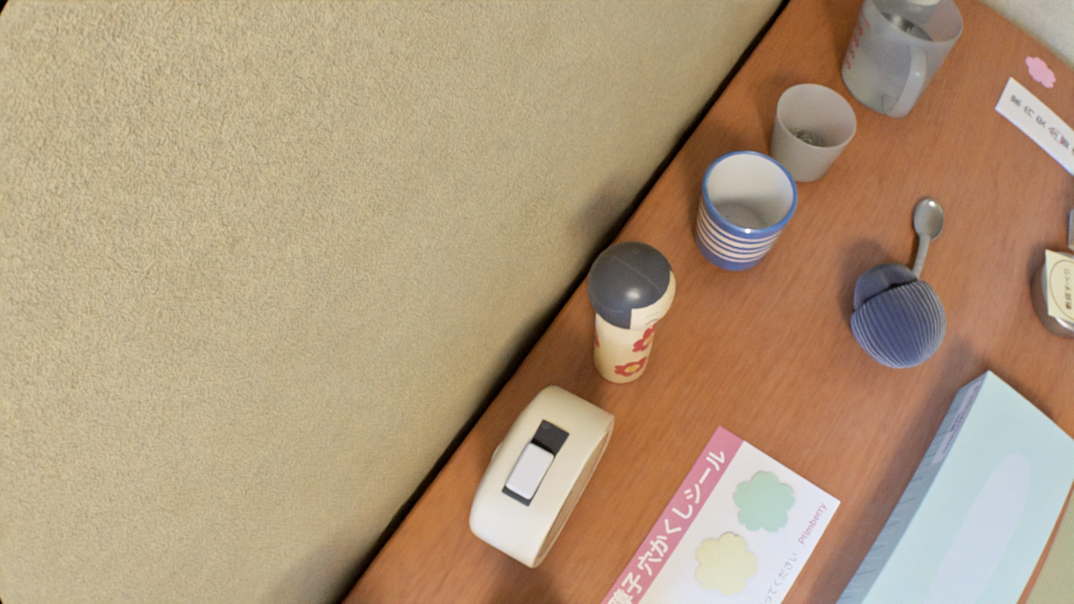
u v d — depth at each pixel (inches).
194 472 9.89
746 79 24.32
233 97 6.86
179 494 9.79
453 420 19.97
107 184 5.96
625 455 19.57
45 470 6.82
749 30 24.84
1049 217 21.52
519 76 12.09
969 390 18.41
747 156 19.41
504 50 11.14
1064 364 19.44
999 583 15.39
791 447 19.31
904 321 18.20
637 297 14.77
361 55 8.28
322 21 7.35
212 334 8.70
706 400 20.01
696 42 19.95
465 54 10.25
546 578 18.41
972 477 16.62
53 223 5.55
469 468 19.70
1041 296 19.62
